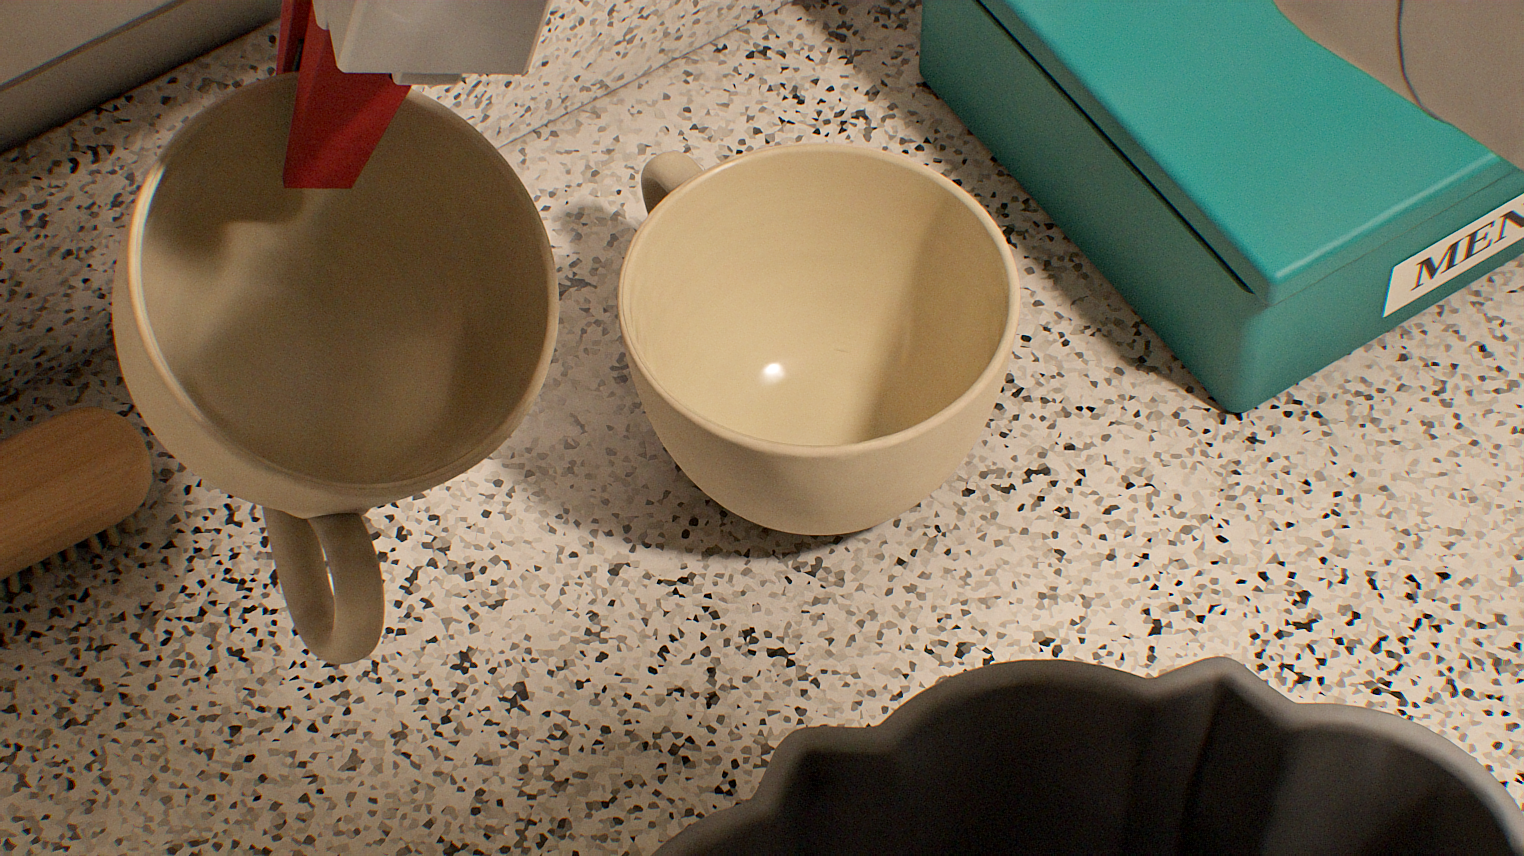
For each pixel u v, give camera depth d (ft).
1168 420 3.618
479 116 3.733
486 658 3.473
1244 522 3.555
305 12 3.060
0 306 3.522
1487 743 3.424
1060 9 3.593
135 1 3.433
